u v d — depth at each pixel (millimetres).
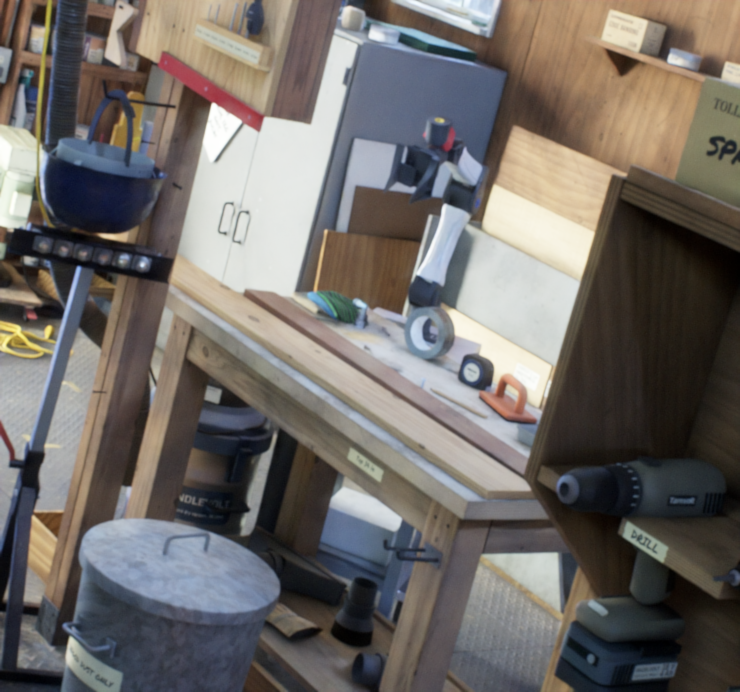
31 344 6424
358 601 4107
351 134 6078
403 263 6312
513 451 3646
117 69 7206
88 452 4191
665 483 1803
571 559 5494
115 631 3479
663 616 1881
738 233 1684
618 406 1915
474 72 6310
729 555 1756
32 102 7120
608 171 5630
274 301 4285
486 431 3730
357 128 6085
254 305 4194
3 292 6687
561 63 6197
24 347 6411
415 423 3640
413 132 6237
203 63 3870
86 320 4344
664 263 1881
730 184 1730
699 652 1977
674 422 1980
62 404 5949
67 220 3848
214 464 4562
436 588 3428
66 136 4147
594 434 1907
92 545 3574
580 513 1937
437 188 6355
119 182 3813
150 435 4263
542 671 4949
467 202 4645
